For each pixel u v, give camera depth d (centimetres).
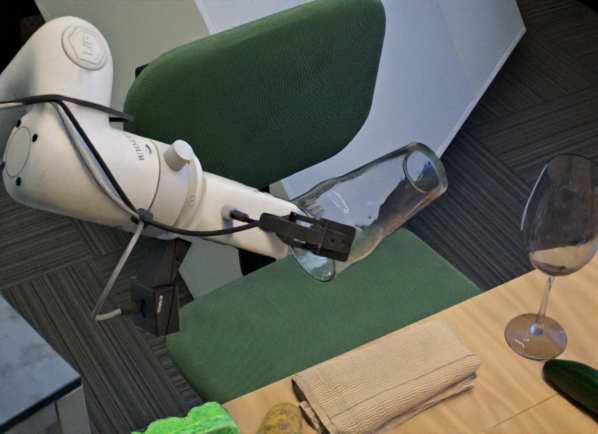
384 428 106.4
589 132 274.2
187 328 157.3
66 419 117.5
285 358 152.4
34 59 80.7
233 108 146.7
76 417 118.6
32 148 77.9
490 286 229.9
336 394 106.8
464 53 250.6
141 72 137.0
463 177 258.1
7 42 280.9
